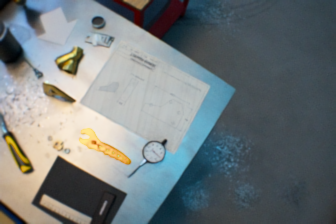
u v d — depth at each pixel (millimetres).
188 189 1478
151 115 670
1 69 643
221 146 1565
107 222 590
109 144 639
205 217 1450
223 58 1710
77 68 674
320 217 1538
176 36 1702
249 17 1830
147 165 640
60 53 678
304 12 1941
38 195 580
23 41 671
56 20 698
